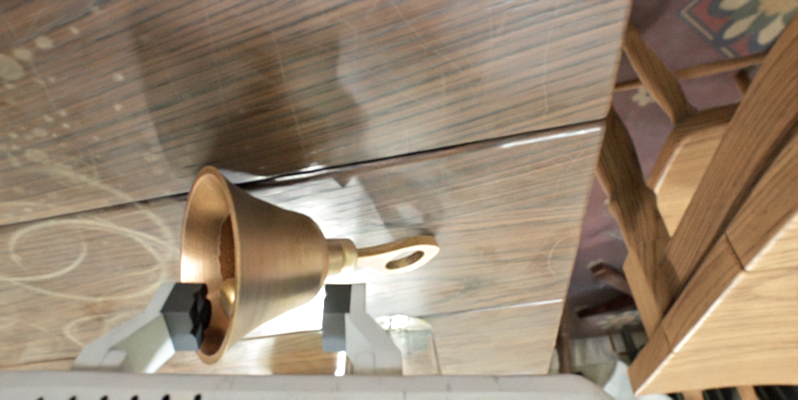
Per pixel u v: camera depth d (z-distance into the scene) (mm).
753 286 282
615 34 134
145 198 185
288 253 156
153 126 154
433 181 184
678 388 486
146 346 148
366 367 132
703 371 436
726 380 469
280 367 361
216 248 186
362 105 151
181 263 185
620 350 2489
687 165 645
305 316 284
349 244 188
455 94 149
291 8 123
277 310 158
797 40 263
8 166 166
